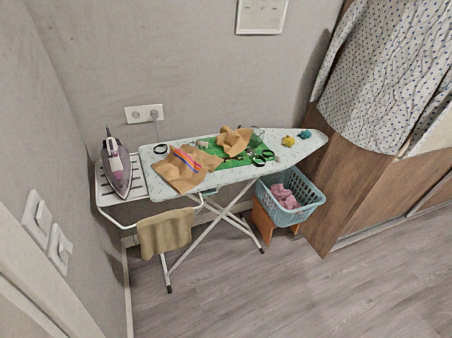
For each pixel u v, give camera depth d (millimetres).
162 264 1546
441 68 840
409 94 922
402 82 935
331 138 1393
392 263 1733
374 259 1742
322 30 1236
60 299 465
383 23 973
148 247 956
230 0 969
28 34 694
